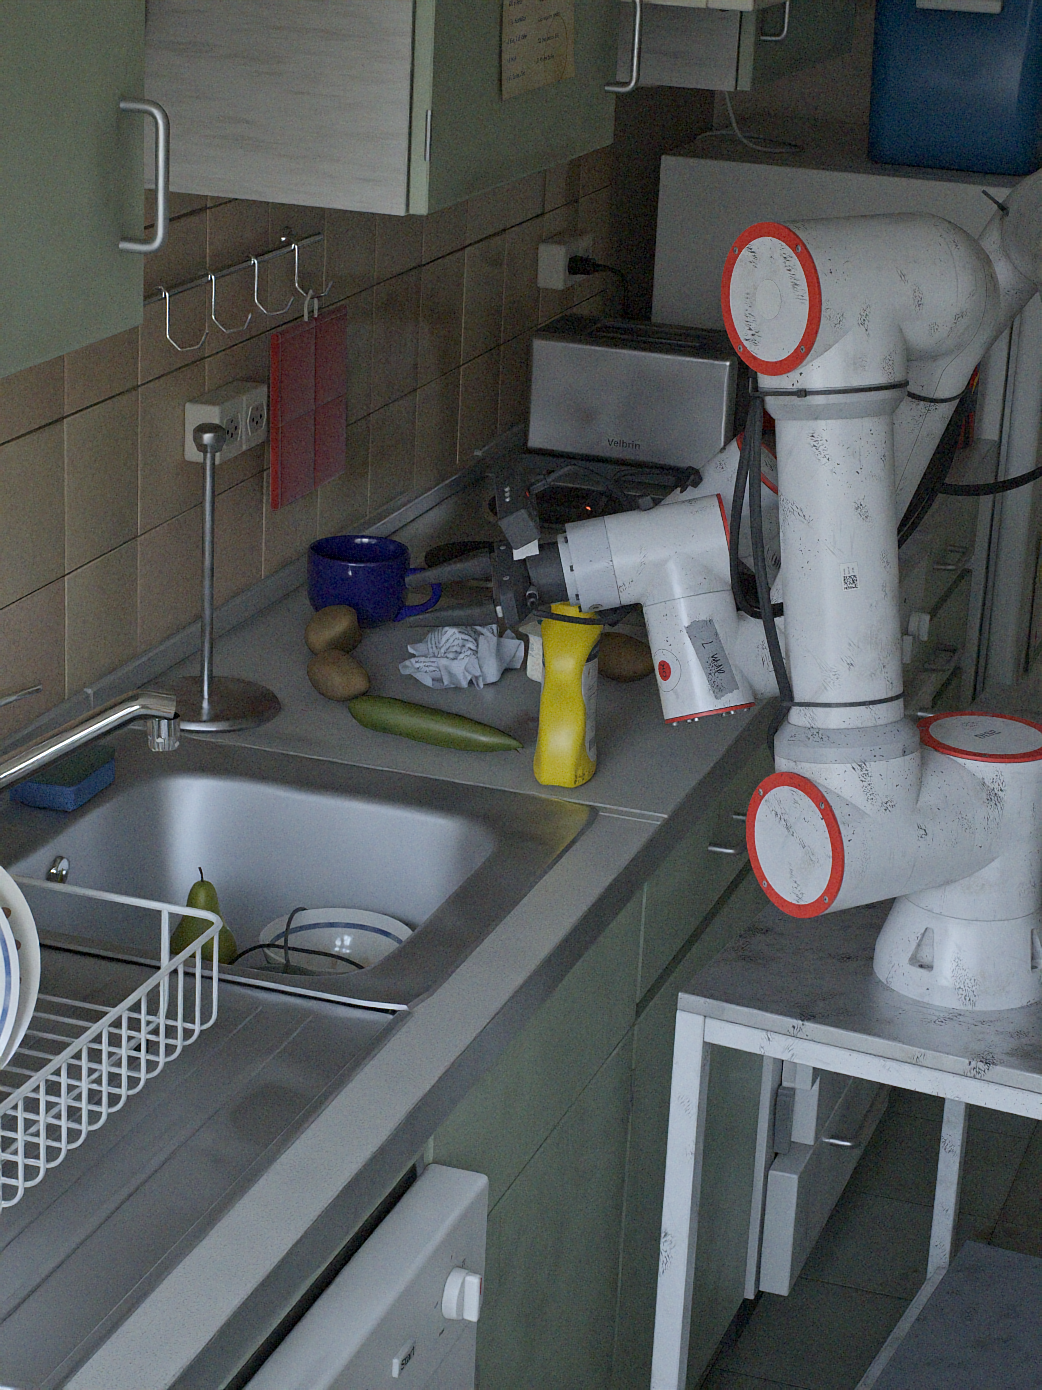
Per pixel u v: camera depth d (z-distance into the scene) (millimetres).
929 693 3658
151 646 2946
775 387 2215
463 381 3721
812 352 2176
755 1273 3385
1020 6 4050
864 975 2416
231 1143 2010
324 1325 1945
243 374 3062
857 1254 3711
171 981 2259
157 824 2701
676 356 3688
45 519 2685
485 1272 2365
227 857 2713
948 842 2289
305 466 3113
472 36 2598
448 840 2630
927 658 3937
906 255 2206
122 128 1979
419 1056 2147
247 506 3124
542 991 2332
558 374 3747
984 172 4141
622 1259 2801
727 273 2237
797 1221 3369
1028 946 2371
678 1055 2383
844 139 4418
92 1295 1810
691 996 2363
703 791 2751
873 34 4568
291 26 2545
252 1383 1873
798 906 2278
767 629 2251
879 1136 4026
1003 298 2762
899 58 4125
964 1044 2298
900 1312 3579
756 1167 3343
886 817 2250
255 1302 1823
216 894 2619
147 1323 1776
